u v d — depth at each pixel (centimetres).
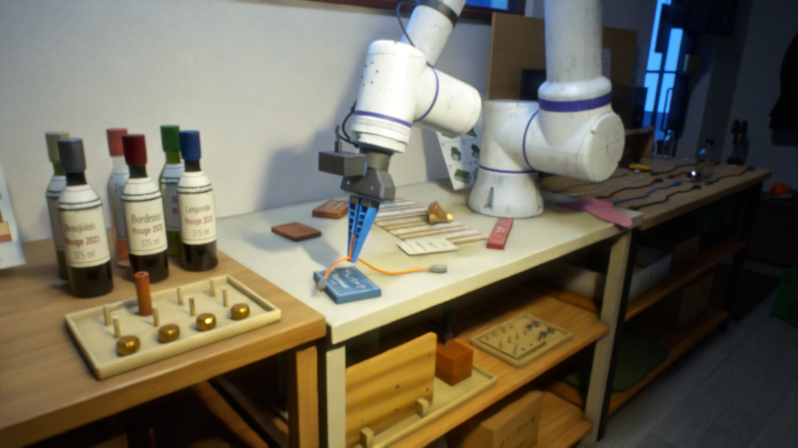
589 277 171.7
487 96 182.4
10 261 87.0
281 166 140.4
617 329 159.2
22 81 99.2
